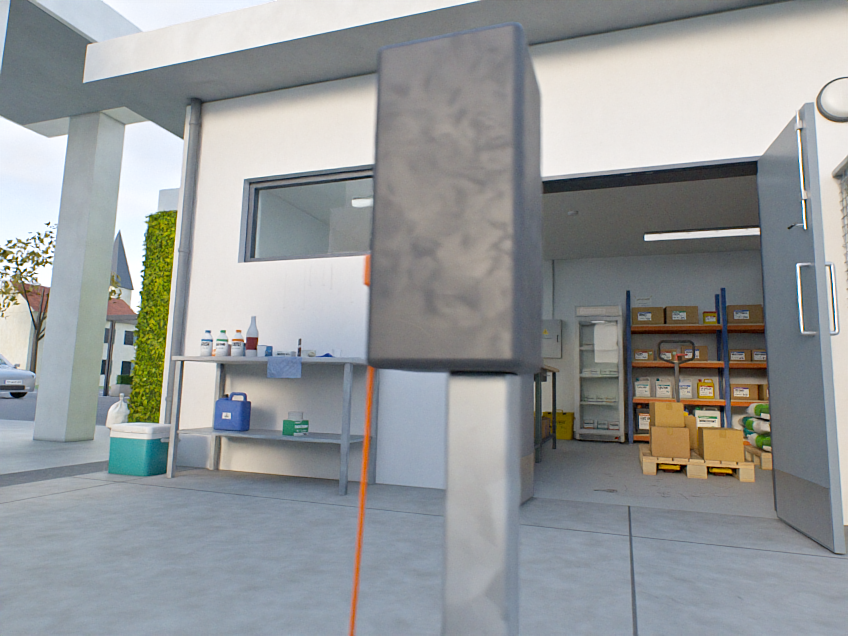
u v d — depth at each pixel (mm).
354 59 4125
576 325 7557
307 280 4242
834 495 2410
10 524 2526
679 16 3561
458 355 559
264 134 4560
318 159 4355
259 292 4371
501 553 564
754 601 1820
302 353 3680
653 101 3572
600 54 3726
